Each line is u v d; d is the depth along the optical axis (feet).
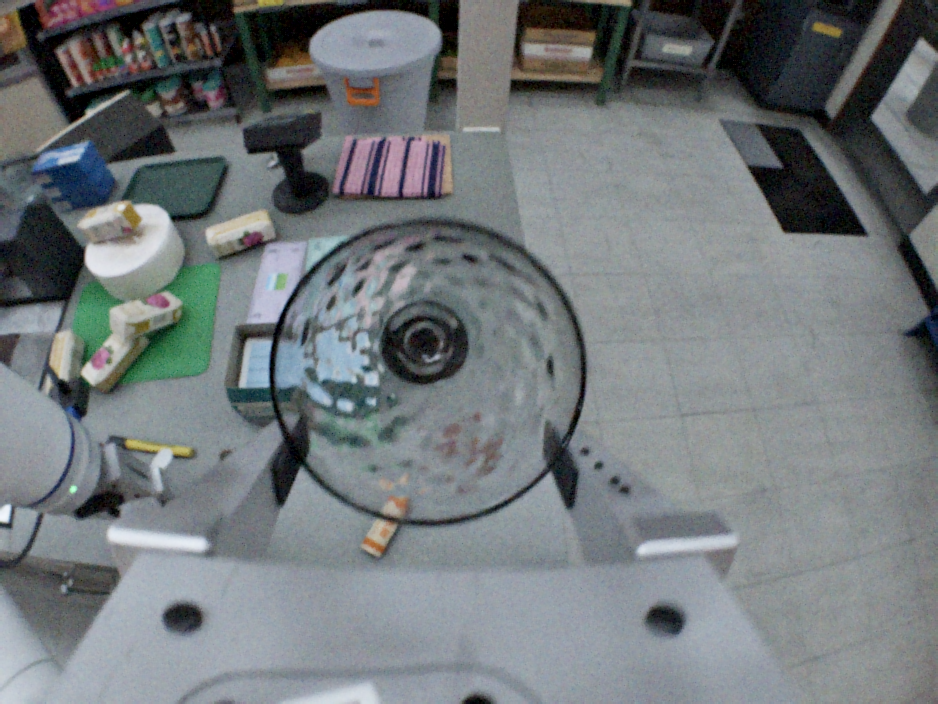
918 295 6.671
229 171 2.798
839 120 8.227
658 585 0.254
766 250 6.844
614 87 8.597
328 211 2.648
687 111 8.398
